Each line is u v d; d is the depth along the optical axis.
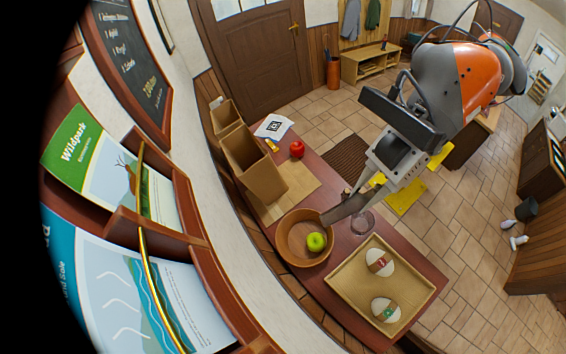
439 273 0.532
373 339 0.414
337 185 0.731
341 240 0.615
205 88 1.289
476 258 1.215
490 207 1.476
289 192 0.707
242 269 0.285
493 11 1.484
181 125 0.412
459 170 1.726
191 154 0.400
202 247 0.143
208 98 1.386
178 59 0.725
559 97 1.169
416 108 0.232
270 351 0.095
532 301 0.769
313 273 0.549
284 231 0.596
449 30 0.197
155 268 0.074
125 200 0.072
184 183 0.187
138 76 0.161
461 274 1.158
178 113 0.423
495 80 0.168
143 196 0.102
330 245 0.550
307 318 0.340
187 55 0.917
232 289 0.138
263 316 0.209
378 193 0.295
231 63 1.311
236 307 0.118
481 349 0.670
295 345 0.195
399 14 2.267
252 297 0.233
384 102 0.198
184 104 0.546
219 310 0.096
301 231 0.624
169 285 0.077
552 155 0.977
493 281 1.058
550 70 2.145
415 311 0.441
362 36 2.212
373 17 1.850
